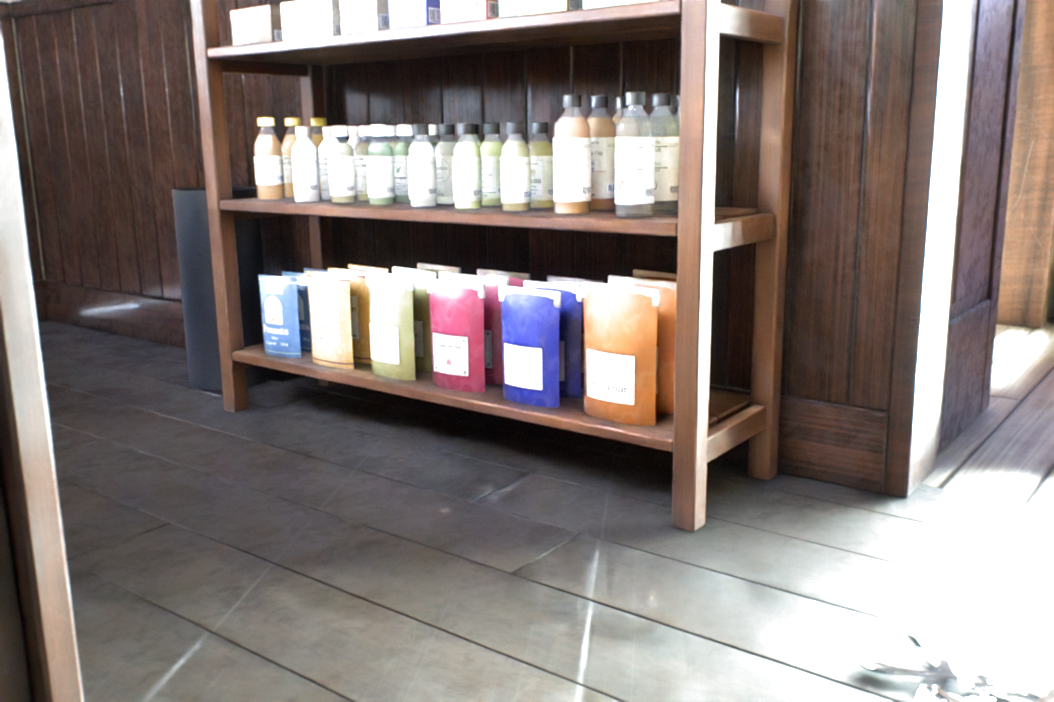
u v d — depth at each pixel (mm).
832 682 1075
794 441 1702
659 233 1425
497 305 1789
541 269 1985
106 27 2779
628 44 1772
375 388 1862
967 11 1541
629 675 1094
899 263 1545
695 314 1410
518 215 1580
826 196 1601
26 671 665
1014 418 2045
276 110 2396
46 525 643
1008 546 1418
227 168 2066
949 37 1479
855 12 1521
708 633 1183
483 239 2065
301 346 2121
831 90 1565
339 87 2247
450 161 1788
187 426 2064
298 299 2099
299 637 1187
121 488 1703
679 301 1422
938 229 1559
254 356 2082
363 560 1401
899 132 1513
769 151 1583
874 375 1605
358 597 1293
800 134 1609
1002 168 1934
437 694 1062
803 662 1116
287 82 2353
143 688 1081
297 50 1837
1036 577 1319
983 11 1681
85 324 3134
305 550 1437
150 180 2782
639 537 1467
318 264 2312
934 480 1687
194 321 2329
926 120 1481
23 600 655
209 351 2333
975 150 1752
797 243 1645
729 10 1384
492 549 1431
